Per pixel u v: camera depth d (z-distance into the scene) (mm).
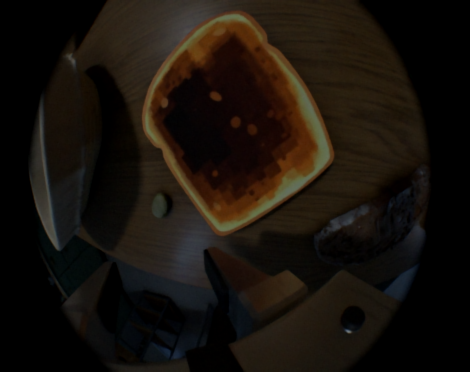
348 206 119
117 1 86
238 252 158
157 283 1554
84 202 166
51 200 75
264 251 152
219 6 87
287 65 79
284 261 152
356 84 86
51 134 61
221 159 107
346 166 109
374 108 88
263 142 98
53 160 68
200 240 162
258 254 154
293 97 85
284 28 86
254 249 153
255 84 87
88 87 103
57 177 76
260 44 78
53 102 57
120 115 133
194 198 121
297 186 102
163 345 1312
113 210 181
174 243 173
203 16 92
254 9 84
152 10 92
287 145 96
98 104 123
